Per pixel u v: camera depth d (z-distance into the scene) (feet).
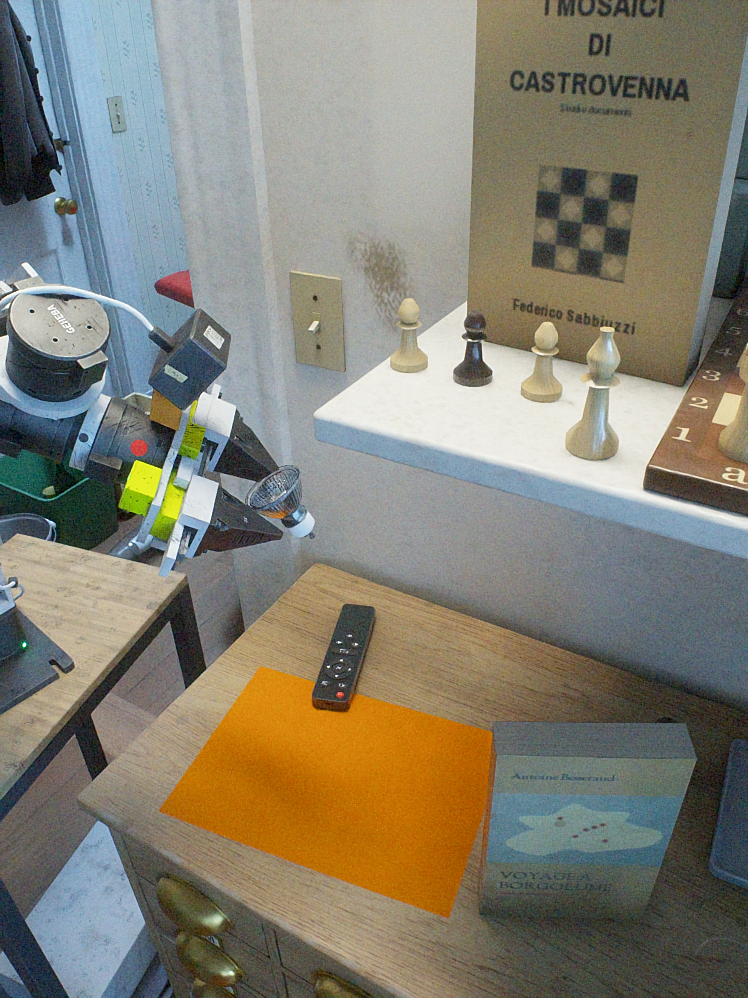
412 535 3.283
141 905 2.912
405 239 2.623
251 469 2.069
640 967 2.026
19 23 7.323
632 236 1.463
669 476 1.204
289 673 2.971
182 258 10.321
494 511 2.999
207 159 2.811
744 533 1.161
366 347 2.928
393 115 2.428
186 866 2.317
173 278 9.361
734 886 2.204
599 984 1.994
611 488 1.250
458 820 2.423
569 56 1.374
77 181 8.755
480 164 1.571
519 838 1.951
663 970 2.016
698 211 1.374
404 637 3.121
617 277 1.517
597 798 1.845
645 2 1.263
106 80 8.531
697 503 1.205
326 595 3.347
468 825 2.407
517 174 1.536
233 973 2.680
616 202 1.450
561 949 2.076
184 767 2.616
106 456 1.799
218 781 2.565
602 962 2.042
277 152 2.707
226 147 2.742
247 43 2.518
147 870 2.665
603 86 1.366
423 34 2.257
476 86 1.499
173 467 1.894
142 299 9.899
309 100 2.548
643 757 1.758
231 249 2.955
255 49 2.553
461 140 2.359
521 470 1.315
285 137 2.662
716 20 1.217
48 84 8.226
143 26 8.751
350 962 2.067
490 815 1.906
